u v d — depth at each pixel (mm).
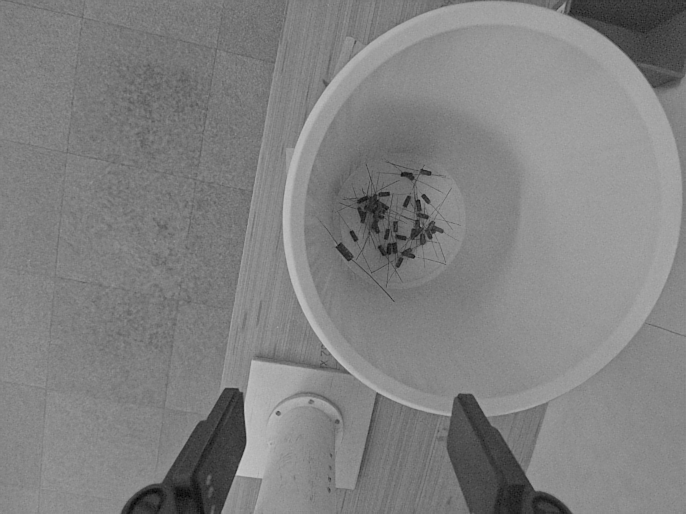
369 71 175
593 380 438
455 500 520
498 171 346
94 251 1145
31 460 1239
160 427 1254
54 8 1028
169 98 1091
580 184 255
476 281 377
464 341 288
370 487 506
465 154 371
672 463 325
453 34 181
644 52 427
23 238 1122
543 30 179
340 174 346
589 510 403
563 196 275
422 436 499
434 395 206
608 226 237
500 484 85
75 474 1259
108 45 1055
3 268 1132
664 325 362
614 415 398
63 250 1137
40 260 1137
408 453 502
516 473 85
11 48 1036
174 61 1076
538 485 493
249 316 454
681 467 317
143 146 1107
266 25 1080
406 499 513
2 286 1140
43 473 1250
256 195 432
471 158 370
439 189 443
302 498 302
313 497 307
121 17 1046
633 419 374
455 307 358
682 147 379
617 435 389
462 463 110
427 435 499
